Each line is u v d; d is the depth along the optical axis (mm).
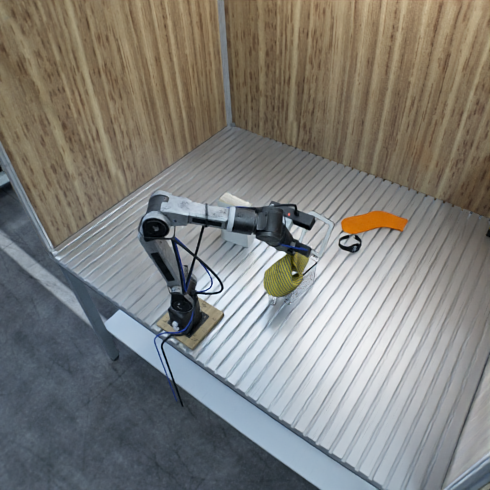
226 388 1599
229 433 1701
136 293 1297
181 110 1706
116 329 1807
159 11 1408
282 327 1204
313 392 1063
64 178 1375
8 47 1057
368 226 1467
